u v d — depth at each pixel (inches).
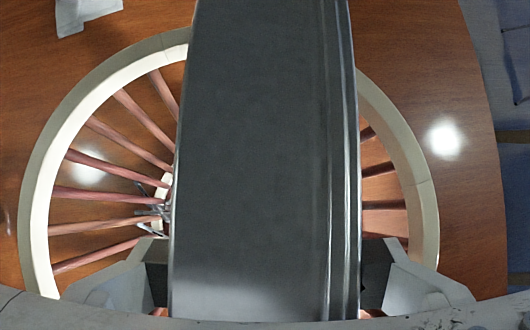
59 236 17.60
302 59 4.36
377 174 9.37
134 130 18.69
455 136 20.28
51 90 18.50
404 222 19.36
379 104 7.53
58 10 18.65
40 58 18.65
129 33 19.30
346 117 4.23
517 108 58.26
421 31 20.96
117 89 7.84
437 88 20.55
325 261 3.77
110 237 17.90
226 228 3.71
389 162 8.59
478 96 20.83
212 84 4.03
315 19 4.56
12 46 18.56
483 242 19.67
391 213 19.35
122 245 12.24
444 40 21.07
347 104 4.27
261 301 3.59
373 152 19.66
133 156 18.53
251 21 4.38
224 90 4.05
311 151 4.07
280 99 4.17
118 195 11.98
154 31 19.43
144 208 18.26
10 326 2.00
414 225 7.74
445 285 3.08
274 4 4.53
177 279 3.51
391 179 19.57
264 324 2.43
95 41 19.07
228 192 3.80
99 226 10.53
